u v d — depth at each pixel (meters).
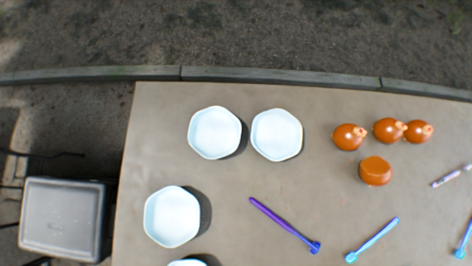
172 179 0.388
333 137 0.400
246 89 0.444
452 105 0.444
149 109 0.429
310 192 0.383
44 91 1.479
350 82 1.399
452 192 0.378
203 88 0.444
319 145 0.410
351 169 0.396
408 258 0.341
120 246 0.350
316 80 1.398
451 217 0.362
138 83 0.447
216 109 0.403
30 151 1.334
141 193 0.379
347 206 0.375
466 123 0.430
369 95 0.445
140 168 0.393
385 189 0.383
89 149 1.346
